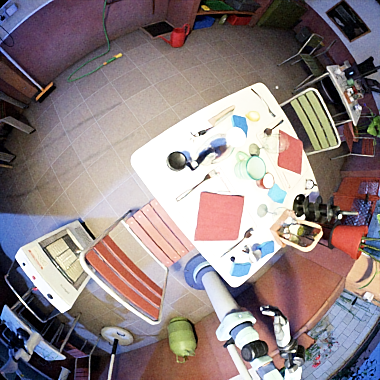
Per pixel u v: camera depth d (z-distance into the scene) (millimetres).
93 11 467
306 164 676
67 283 538
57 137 1009
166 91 1209
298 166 629
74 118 1038
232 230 567
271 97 613
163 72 1185
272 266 1570
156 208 821
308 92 633
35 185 974
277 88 1461
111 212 1180
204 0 842
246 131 560
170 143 529
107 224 1177
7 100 459
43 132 957
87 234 1045
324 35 1102
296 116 1551
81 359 893
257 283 1496
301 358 162
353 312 1052
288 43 1538
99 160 1132
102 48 997
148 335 1308
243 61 1354
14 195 887
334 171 1811
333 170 1801
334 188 1829
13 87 480
